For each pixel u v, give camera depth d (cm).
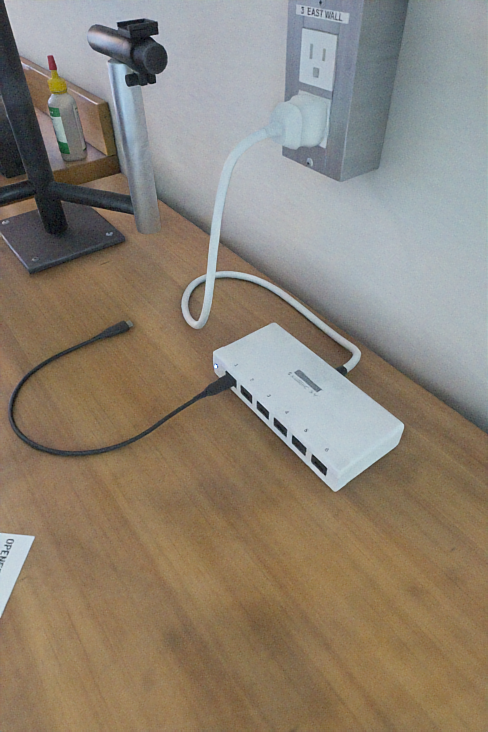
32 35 88.3
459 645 26.8
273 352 40.2
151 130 67.0
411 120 34.6
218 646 27.0
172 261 55.7
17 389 41.1
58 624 27.9
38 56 90.5
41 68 89.7
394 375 42.0
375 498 33.5
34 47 90.2
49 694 25.5
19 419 39.1
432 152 34.4
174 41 53.7
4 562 30.6
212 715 24.7
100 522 32.5
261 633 27.5
